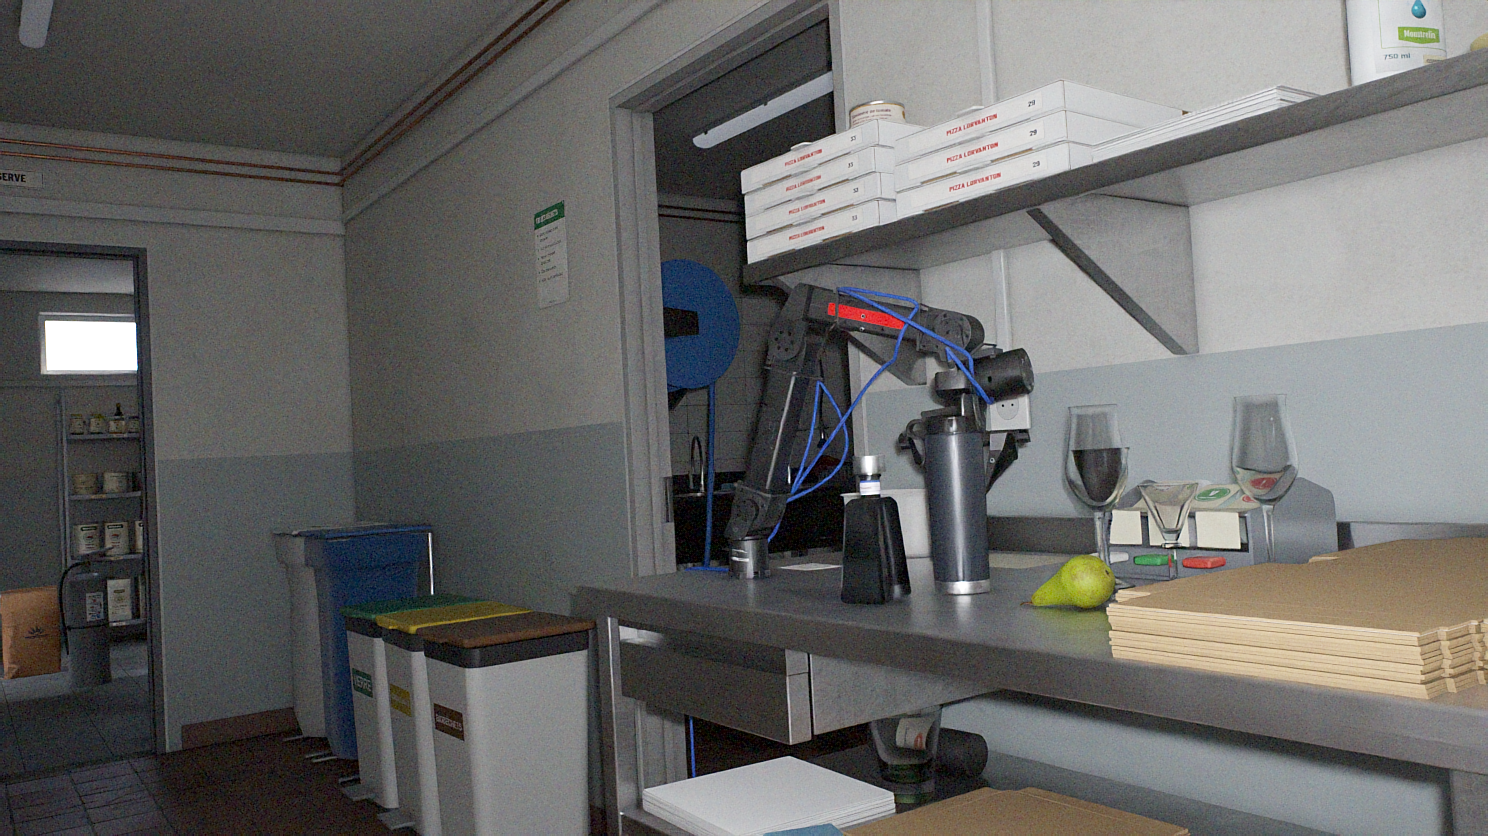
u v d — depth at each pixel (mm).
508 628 3050
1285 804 1545
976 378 1518
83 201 4506
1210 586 1031
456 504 4053
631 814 1703
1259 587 1008
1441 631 773
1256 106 1190
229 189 4829
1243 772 1594
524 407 3552
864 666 1423
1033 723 1903
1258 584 1027
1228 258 1592
